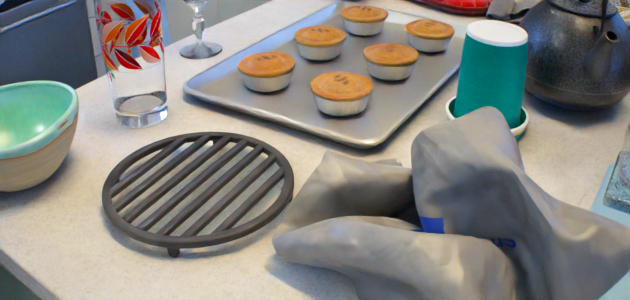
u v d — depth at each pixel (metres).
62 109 0.629
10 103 0.632
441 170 0.452
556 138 0.662
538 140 0.659
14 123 0.634
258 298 0.462
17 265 0.491
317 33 0.824
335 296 0.464
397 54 0.767
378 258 0.414
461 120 0.464
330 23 0.961
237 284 0.474
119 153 0.639
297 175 0.603
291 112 0.709
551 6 0.686
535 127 0.683
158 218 0.520
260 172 0.579
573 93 0.671
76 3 1.933
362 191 0.507
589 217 0.411
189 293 0.465
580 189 0.578
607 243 0.394
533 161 0.622
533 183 0.418
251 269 0.489
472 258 0.400
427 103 0.732
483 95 0.626
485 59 0.608
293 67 0.756
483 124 0.459
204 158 0.598
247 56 0.830
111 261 0.494
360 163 0.514
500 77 0.612
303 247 0.454
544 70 0.680
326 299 0.461
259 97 0.742
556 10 0.676
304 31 0.846
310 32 0.828
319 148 0.645
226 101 0.699
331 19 0.977
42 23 1.844
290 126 0.675
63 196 0.572
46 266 0.485
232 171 0.577
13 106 0.634
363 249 0.422
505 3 0.968
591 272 0.394
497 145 0.436
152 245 0.513
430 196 0.460
